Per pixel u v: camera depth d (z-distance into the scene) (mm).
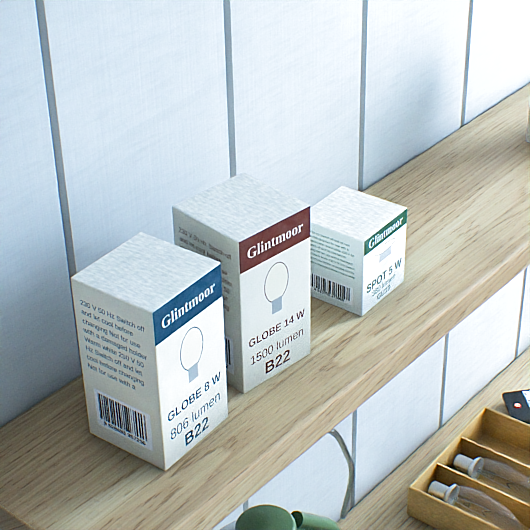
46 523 704
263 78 871
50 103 725
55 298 781
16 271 746
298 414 781
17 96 700
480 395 1349
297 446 776
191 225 767
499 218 978
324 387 803
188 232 772
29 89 705
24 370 781
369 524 1188
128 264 718
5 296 746
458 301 887
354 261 849
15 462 749
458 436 1239
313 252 870
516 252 939
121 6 739
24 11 683
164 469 738
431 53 1037
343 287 867
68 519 707
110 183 785
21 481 734
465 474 1240
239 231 747
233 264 750
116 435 753
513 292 1341
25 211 735
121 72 758
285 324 801
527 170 1044
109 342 713
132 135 785
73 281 708
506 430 1271
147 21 761
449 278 908
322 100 936
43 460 750
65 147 743
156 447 733
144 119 789
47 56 709
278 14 859
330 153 970
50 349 794
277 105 894
